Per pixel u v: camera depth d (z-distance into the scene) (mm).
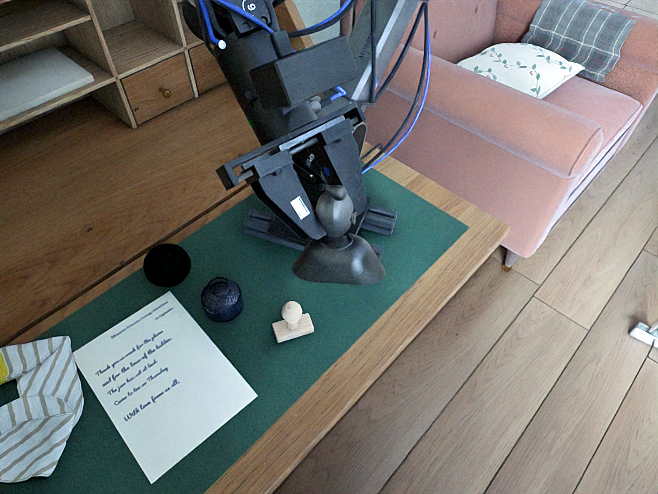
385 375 1392
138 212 772
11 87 785
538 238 1407
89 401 570
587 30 1583
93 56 844
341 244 430
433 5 1472
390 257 719
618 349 1450
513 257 1559
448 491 1192
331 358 611
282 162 396
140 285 678
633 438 1278
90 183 817
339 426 1296
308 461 1237
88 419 556
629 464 1235
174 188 809
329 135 418
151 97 909
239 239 736
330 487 1197
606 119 1492
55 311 659
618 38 1536
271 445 542
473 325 1503
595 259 1679
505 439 1275
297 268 451
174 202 787
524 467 1229
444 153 1462
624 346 1457
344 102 581
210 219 763
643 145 2100
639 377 1392
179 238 736
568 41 1636
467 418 1311
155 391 579
